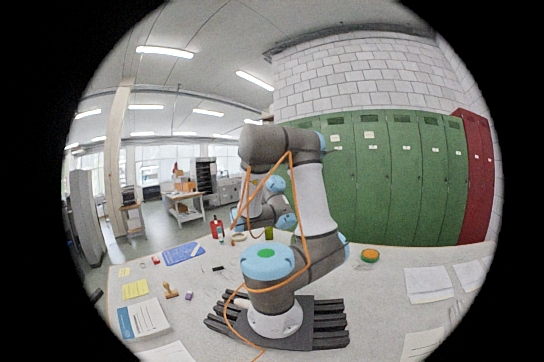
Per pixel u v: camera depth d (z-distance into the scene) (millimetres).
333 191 1611
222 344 168
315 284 413
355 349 133
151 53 907
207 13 648
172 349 86
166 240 2016
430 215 938
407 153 1053
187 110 4528
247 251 223
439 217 856
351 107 1732
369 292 316
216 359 115
